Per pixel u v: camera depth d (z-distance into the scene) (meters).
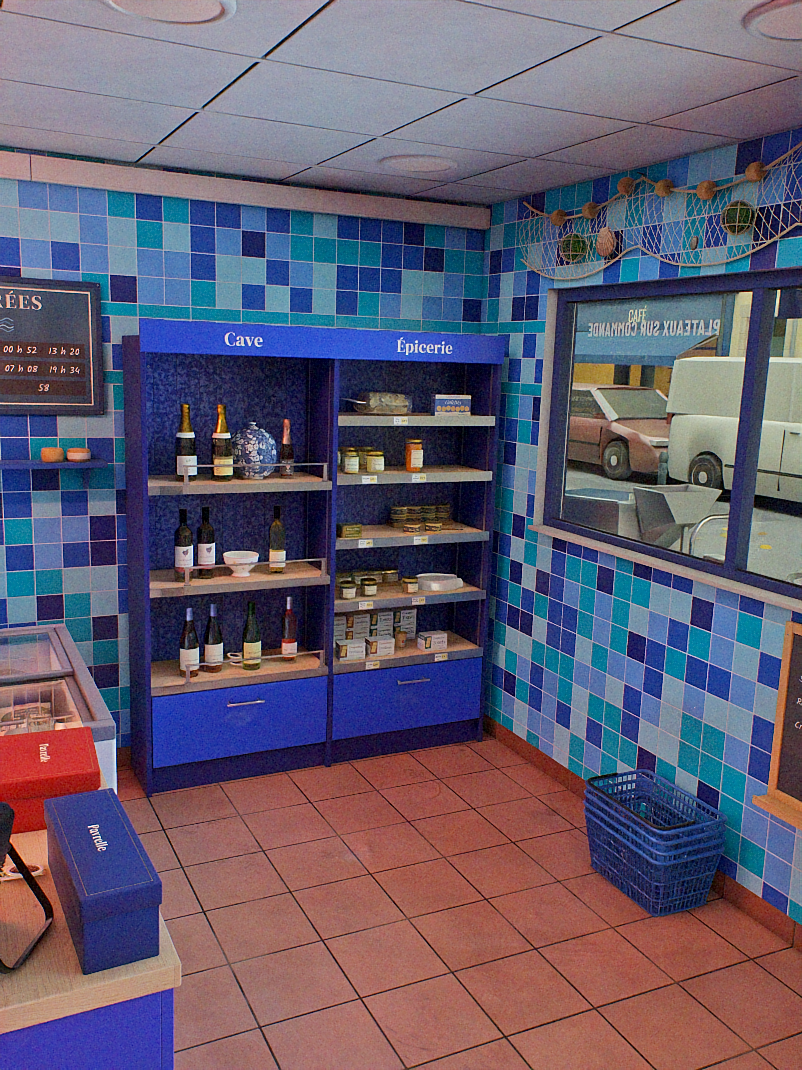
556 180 3.864
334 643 4.495
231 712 4.060
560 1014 2.751
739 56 2.281
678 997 2.846
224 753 4.081
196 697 3.980
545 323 4.144
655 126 2.945
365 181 4.020
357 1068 2.519
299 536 4.407
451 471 4.399
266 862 3.500
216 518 4.220
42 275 3.755
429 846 3.651
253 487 3.920
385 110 2.860
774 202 3.019
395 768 4.328
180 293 3.992
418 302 4.464
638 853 3.245
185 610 3.989
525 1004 2.787
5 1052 1.419
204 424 4.120
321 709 4.244
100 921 1.464
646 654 3.667
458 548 4.726
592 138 3.134
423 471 4.362
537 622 4.320
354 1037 2.630
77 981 1.456
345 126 3.075
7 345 3.738
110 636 4.130
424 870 3.481
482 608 4.550
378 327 4.401
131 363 3.778
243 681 4.060
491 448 4.400
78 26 2.221
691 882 3.279
